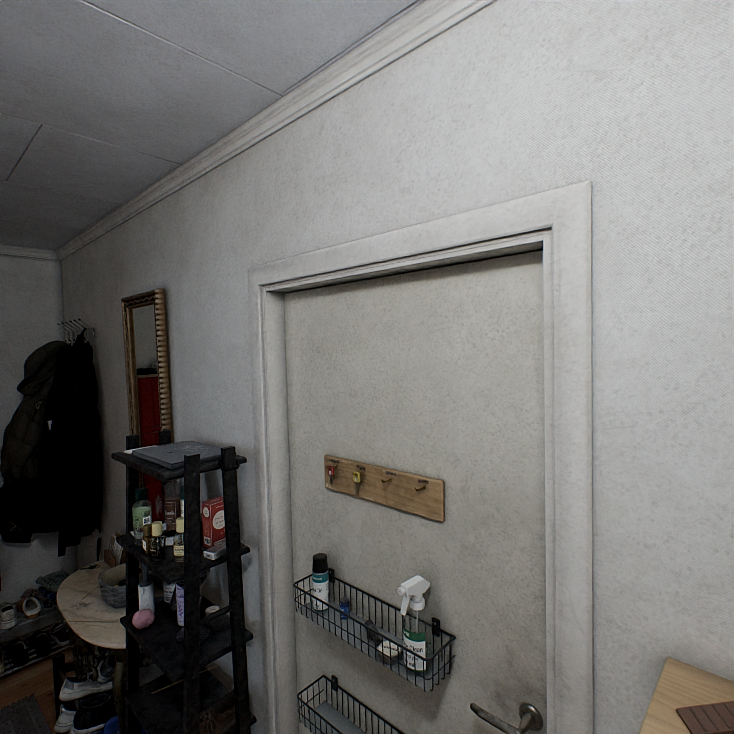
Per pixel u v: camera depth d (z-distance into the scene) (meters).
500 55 0.793
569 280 0.719
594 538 0.725
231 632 1.319
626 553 0.694
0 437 2.664
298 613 1.400
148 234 1.890
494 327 0.896
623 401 0.687
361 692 1.219
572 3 0.708
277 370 1.360
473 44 0.828
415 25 0.891
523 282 0.851
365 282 1.132
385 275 1.090
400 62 0.944
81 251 2.550
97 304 2.401
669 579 0.657
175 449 1.426
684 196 0.621
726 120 0.587
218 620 1.456
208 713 1.328
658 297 0.648
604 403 0.705
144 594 1.479
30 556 2.777
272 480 1.351
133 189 1.807
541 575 0.855
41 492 2.650
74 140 1.382
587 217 0.698
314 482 1.313
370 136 1.012
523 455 0.868
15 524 2.583
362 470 1.157
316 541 1.320
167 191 1.720
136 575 1.528
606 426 0.705
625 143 0.667
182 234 1.675
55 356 2.604
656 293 0.650
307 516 1.344
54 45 0.956
